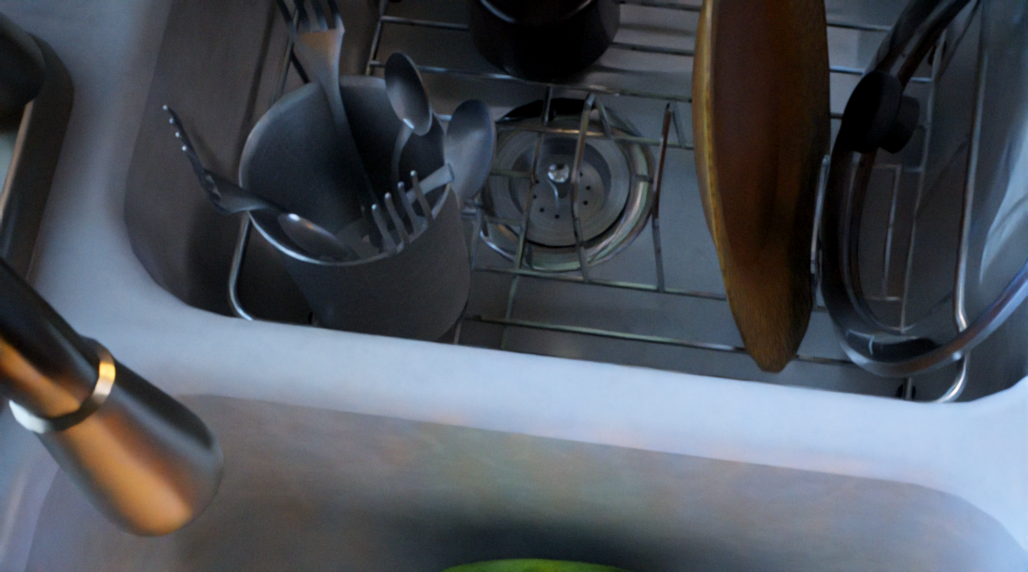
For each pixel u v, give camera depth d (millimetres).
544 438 608
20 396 341
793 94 769
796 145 778
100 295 615
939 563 659
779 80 760
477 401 600
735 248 704
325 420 624
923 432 591
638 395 598
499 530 727
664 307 813
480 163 633
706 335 808
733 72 685
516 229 828
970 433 590
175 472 382
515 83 854
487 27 803
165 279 671
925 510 619
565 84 827
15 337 327
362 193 727
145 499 381
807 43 769
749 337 671
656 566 737
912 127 679
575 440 606
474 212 785
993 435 590
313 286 683
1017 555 597
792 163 777
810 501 632
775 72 756
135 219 651
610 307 814
